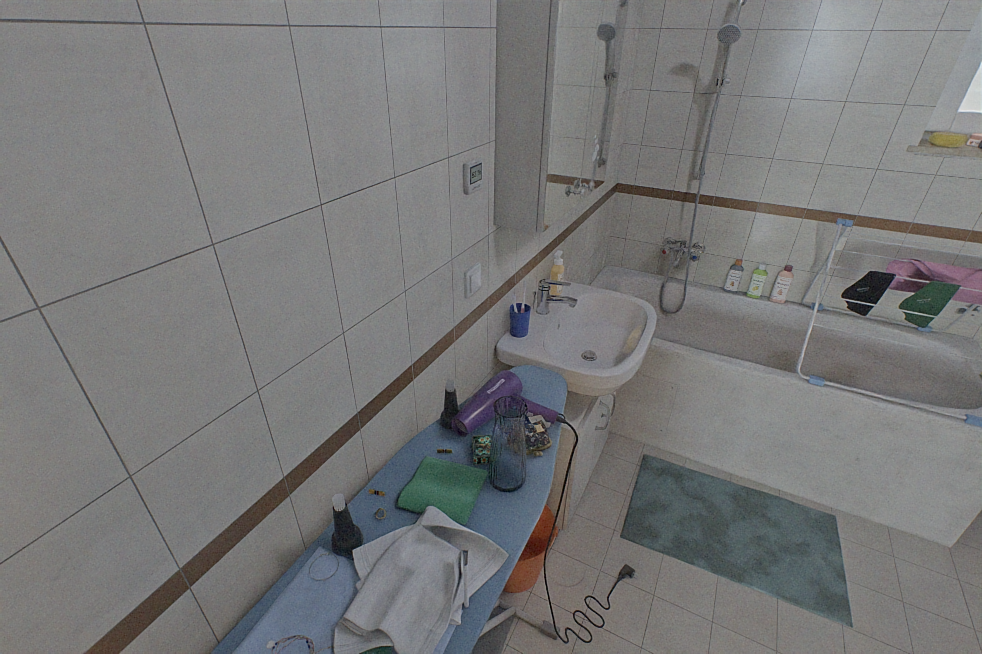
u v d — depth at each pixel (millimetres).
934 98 1942
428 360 1273
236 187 673
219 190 653
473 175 1207
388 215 979
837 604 1774
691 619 1729
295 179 757
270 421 837
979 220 2049
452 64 1044
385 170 937
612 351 1869
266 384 808
